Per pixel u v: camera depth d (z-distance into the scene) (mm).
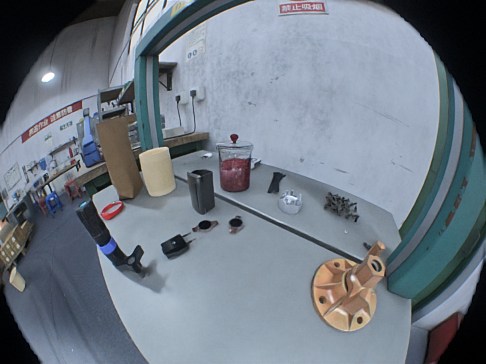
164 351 91
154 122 407
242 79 499
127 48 956
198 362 88
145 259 192
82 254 868
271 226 264
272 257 208
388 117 237
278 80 421
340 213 290
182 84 706
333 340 97
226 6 85
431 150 144
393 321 79
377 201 397
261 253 214
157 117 409
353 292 108
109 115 1594
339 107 346
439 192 55
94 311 505
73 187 2324
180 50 543
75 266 730
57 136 1460
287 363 86
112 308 589
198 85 647
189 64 586
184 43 494
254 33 316
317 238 237
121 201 327
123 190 308
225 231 252
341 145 414
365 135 334
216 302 151
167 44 210
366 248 205
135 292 144
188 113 812
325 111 388
